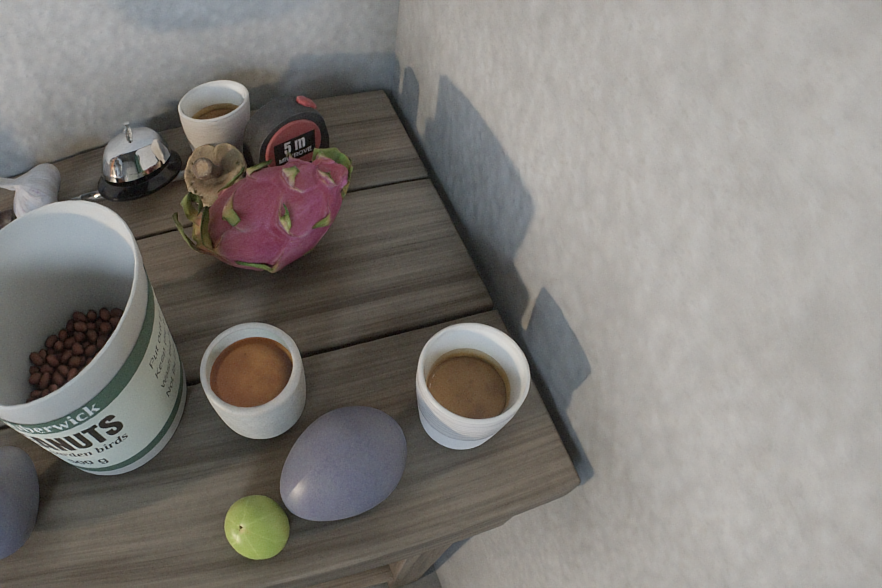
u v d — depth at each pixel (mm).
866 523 143
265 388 302
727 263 198
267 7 438
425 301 402
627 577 319
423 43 449
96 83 421
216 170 413
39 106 406
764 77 155
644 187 237
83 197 418
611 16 221
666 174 221
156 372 274
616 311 283
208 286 389
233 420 285
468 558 732
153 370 269
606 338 298
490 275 435
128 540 276
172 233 414
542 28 277
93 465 272
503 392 328
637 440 286
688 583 254
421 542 303
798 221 159
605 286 288
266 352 315
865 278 136
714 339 215
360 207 449
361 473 269
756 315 188
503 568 581
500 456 338
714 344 215
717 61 173
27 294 283
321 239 425
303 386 306
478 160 405
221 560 280
